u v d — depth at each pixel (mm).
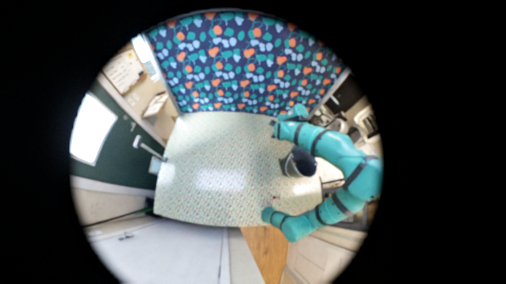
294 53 293
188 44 311
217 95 818
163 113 1299
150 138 1097
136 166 868
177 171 794
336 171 1546
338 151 130
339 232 366
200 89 739
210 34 259
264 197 717
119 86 384
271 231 1222
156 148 1262
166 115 1398
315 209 253
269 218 544
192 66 498
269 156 842
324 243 473
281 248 1093
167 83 610
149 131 1039
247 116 1020
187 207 690
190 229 879
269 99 797
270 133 937
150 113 826
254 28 201
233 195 727
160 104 876
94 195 304
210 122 984
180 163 820
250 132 935
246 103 898
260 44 307
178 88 695
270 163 818
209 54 412
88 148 264
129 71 401
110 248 175
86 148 245
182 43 293
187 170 797
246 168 803
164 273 218
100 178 386
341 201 141
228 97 840
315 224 233
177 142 900
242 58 439
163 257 333
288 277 707
